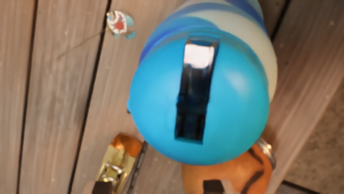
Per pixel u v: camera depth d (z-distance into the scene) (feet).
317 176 3.823
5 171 1.653
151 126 0.490
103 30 1.190
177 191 1.409
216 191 0.572
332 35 0.995
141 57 0.585
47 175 1.579
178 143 0.485
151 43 0.561
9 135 1.539
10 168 1.633
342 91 3.346
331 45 1.008
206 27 0.508
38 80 1.360
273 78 0.541
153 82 0.465
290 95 1.110
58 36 1.250
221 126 0.454
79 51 1.253
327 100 1.082
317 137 3.628
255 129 0.466
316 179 3.843
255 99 0.447
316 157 3.729
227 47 0.449
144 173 1.416
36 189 1.643
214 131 0.458
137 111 0.499
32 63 1.334
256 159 1.028
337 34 0.989
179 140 0.484
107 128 1.371
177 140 0.483
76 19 1.201
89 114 1.365
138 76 0.490
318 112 1.107
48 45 1.278
